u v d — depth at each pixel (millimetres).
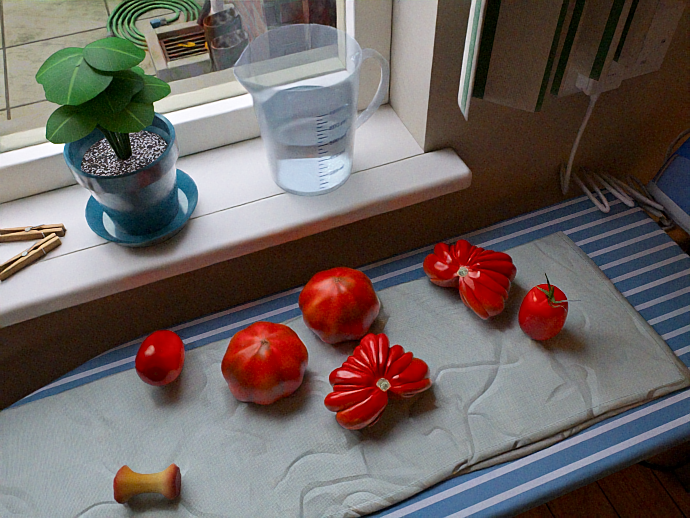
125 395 676
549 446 631
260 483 610
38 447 639
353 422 618
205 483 612
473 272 717
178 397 672
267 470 619
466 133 792
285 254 831
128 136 641
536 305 664
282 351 640
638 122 908
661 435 636
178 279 790
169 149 634
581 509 1424
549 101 806
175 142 648
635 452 626
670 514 1413
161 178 646
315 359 699
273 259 829
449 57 694
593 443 632
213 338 723
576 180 878
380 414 624
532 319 672
